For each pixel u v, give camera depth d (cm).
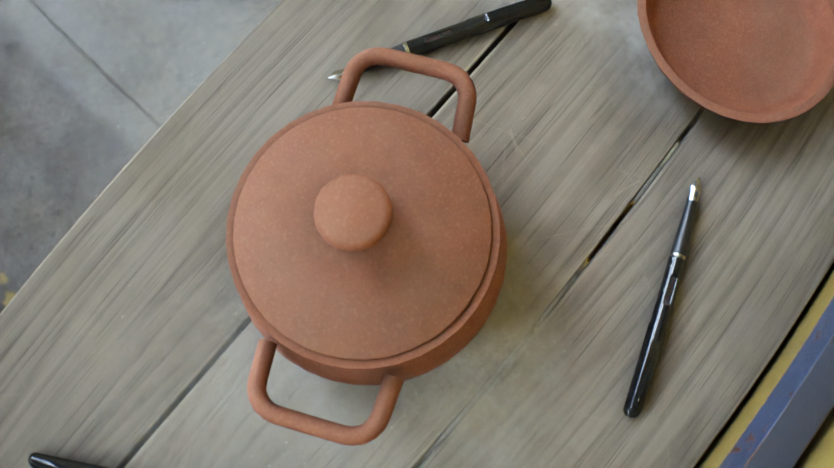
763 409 33.5
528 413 44.4
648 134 49.0
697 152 48.7
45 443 43.8
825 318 34.4
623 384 44.7
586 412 44.3
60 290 46.5
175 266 46.9
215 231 47.5
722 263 46.6
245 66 50.6
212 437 44.0
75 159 183.8
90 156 184.0
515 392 44.7
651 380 44.0
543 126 49.2
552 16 51.3
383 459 43.7
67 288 46.6
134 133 185.5
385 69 50.4
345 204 34.9
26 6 196.4
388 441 44.0
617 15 51.4
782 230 47.2
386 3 51.7
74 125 186.3
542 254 47.0
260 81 50.3
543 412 44.4
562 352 45.3
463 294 37.5
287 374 45.1
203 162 48.8
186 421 44.3
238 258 38.1
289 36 51.1
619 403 44.4
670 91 49.8
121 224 47.7
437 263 37.3
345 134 39.4
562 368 45.1
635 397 43.3
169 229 47.6
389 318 36.8
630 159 48.6
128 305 46.3
